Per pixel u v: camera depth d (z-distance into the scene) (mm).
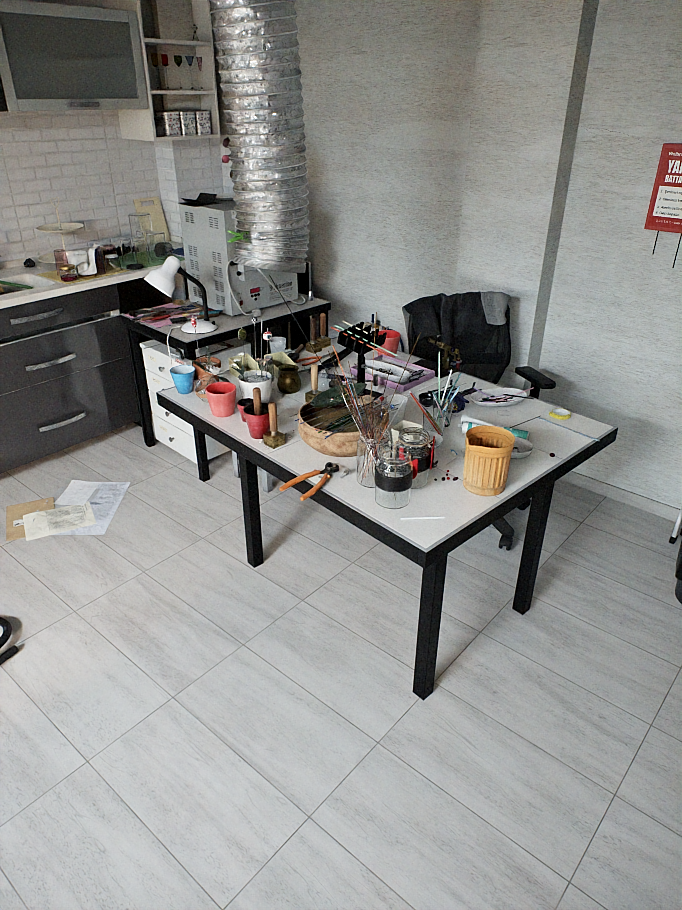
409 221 3358
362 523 1754
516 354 3085
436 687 2171
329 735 2007
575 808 1808
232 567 2709
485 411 2304
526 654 2301
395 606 2511
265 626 2413
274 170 1825
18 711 2077
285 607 2502
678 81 2387
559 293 2980
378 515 1737
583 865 1675
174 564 2724
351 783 1869
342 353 2777
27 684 2172
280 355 2639
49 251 3628
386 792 1846
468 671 2232
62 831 1743
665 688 2174
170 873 1652
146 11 3478
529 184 2745
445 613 2479
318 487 1835
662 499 3027
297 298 3481
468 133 2979
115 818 1775
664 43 2372
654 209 2546
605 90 2552
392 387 2473
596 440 2115
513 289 2971
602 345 2940
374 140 3315
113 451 3567
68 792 1840
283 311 3325
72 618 2443
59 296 3148
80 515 3027
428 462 1825
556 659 2282
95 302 3301
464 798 1832
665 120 2459
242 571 2687
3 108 2950
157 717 2061
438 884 1633
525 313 2976
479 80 2719
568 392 3135
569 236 2855
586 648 2328
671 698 2138
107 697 2127
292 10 1685
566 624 2432
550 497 2236
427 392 2355
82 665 2244
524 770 1908
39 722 2042
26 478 3315
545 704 2114
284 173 1843
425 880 1641
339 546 2838
